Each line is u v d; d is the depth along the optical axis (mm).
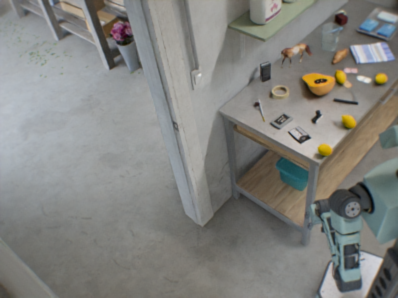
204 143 2371
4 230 3028
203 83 2101
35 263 2800
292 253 2601
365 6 2819
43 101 4055
